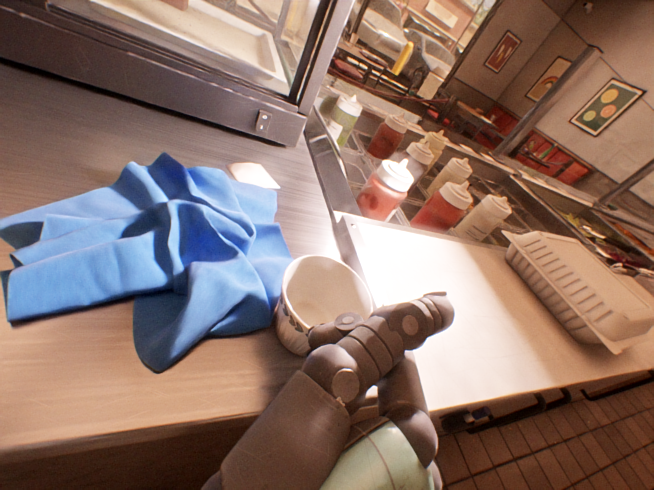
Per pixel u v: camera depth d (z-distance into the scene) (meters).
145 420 0.180
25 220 0.231
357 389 0.115
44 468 0.263
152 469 0.381
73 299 0.199
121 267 0.218
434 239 0.494
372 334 0.130
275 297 0.263
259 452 0.098
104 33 0.343
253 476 0.093
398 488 0.099
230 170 0.399
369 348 0.126
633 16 3.785
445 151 1.102
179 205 0.271
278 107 0.451
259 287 0.254
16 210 0.235
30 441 0.154
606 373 0.433
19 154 0.272
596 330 0.424
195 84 0.402
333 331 0.183
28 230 0.227
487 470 1.247
